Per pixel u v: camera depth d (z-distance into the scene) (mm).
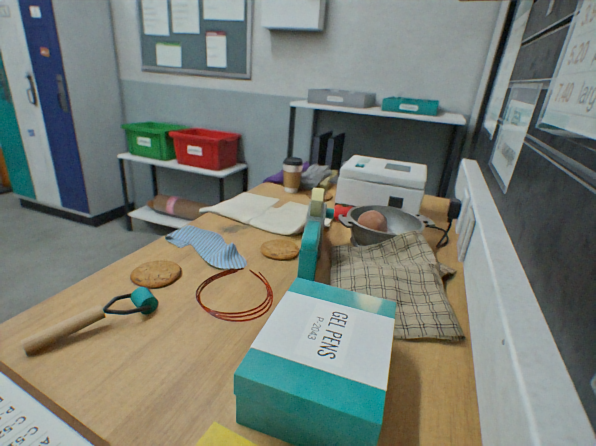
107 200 2842
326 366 366
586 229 274
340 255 721
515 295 373
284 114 2295
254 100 2340
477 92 1847
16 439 341
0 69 2508
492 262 440
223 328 516
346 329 421
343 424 324
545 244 348
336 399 329
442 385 448
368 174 919
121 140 2843
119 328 501
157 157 2454
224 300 579
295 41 2106
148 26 2430
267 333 405
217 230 826
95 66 2496
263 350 380
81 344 468
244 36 2200
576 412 241
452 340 524
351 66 2037
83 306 539
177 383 421
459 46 1806
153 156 2465
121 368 436
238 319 537
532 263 371
